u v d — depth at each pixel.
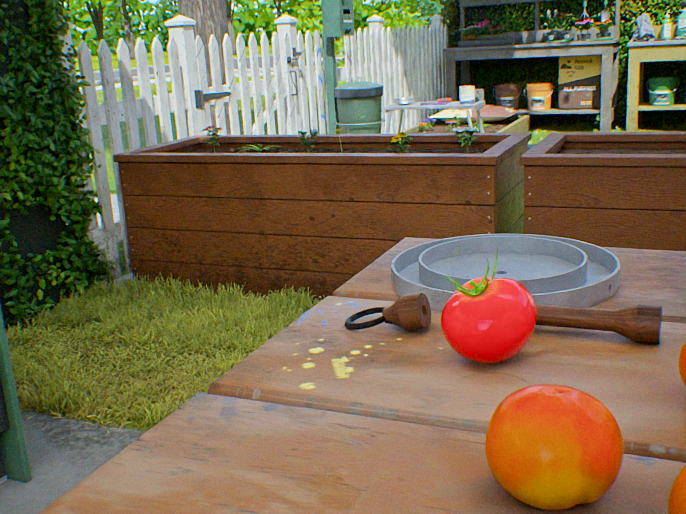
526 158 2.684
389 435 0.536
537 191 2.711
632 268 0.860
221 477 0.497
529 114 7.883
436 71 7.665
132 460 0.524
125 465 0.518
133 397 2.392
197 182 3.249
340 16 4.766
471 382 0.608
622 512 0.437
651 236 2.602
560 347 0.663
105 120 3.449
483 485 0.471
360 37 5.919
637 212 2.600
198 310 3.103
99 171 3.403
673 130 7.077
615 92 7.441
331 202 3.032
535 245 0.907
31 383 2.572
